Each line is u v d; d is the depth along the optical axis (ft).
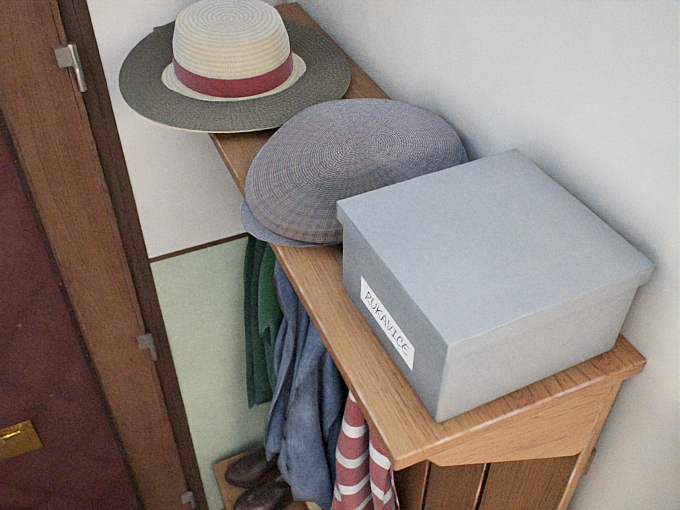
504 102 2.526
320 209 2.583
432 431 1.999
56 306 5.092
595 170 2.173
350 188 2.604
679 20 1.738
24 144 4.276
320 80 3.473
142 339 5.621
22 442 5.776
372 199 2.200
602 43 2.001
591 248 2.021
